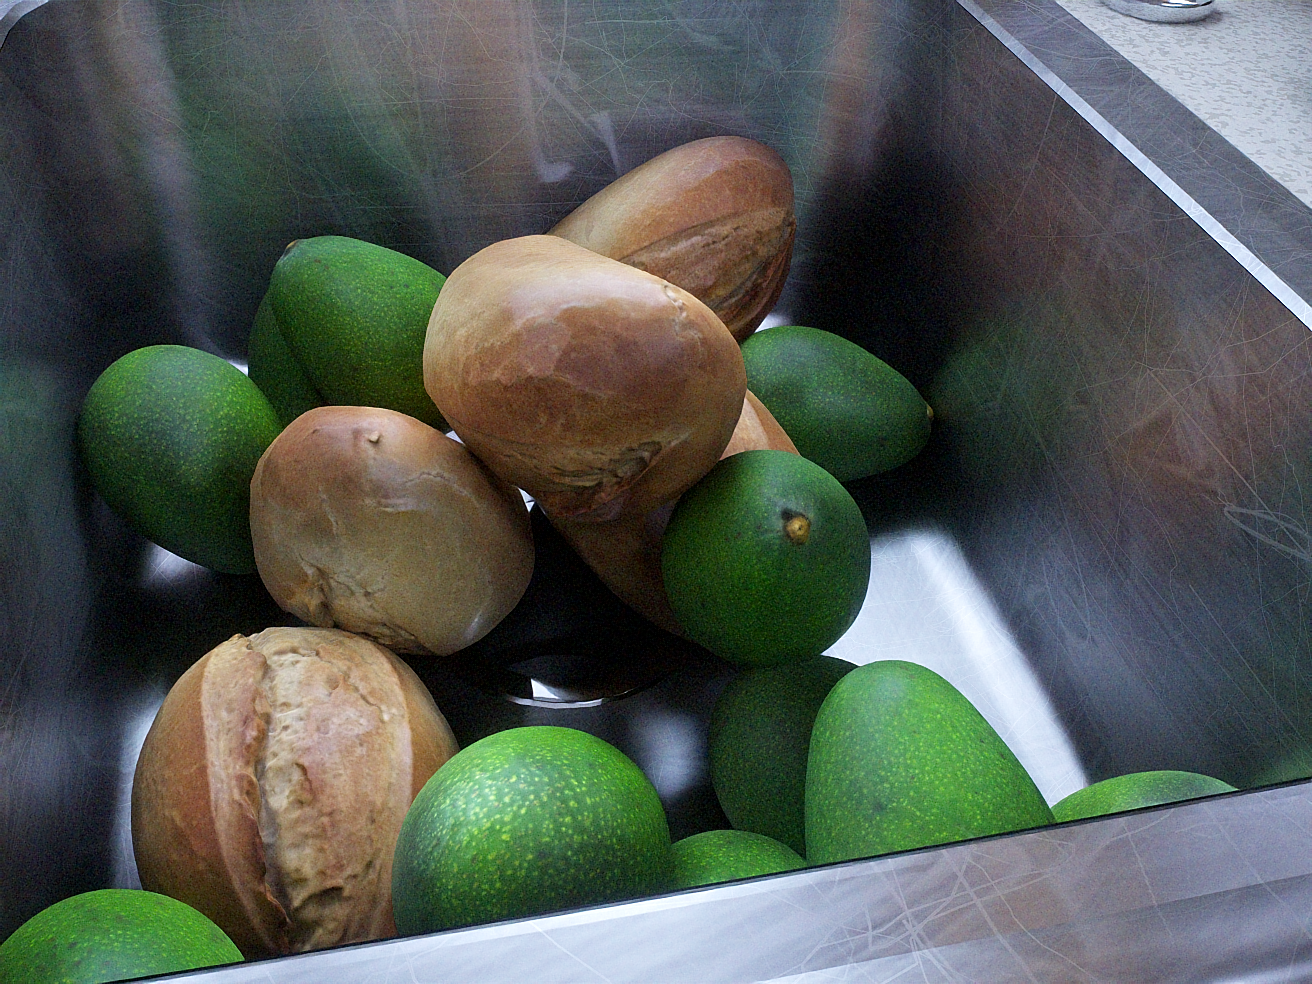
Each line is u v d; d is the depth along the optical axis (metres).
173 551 0.468
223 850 0.326
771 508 0.353
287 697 0.361
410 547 0.381
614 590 0.474
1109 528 0.423
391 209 0.564
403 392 0.477
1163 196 0.385
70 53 0.479
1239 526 0.360
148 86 0.507
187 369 0.445
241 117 0.525
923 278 0.549
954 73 0.510
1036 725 0.457
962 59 0.503
